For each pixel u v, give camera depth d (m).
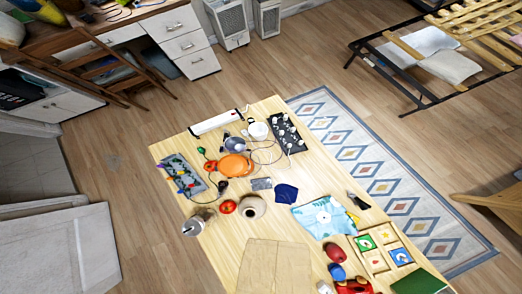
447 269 1.109
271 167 0.637
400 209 1.227
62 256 0.959
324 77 1.594
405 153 1.348
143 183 1.386
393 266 0.517
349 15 1.804
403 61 1.422
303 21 1.813
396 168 1.313
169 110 1.576
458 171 1.287
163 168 0.642
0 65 0.959
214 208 0.608
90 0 0.921
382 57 1.233
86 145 1.514
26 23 0.936
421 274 0.503
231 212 0.557
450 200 1.231
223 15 1.314
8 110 1.250
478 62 1.555
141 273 1.197
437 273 0.519
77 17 0.929
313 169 0.631
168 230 1.271
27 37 0.903
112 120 1.576
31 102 1.264
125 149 1.483
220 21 1.357
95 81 1.137
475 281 1.086
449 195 1.237
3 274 0.755
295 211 0.576
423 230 1.181
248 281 0.535
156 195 1.352
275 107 0.715
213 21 1.403
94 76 1.038
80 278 0.991
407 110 1.453
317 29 1.770
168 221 1.290
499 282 1.079
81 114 1.602
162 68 1.484
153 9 0.916
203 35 1.185
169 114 1.563
